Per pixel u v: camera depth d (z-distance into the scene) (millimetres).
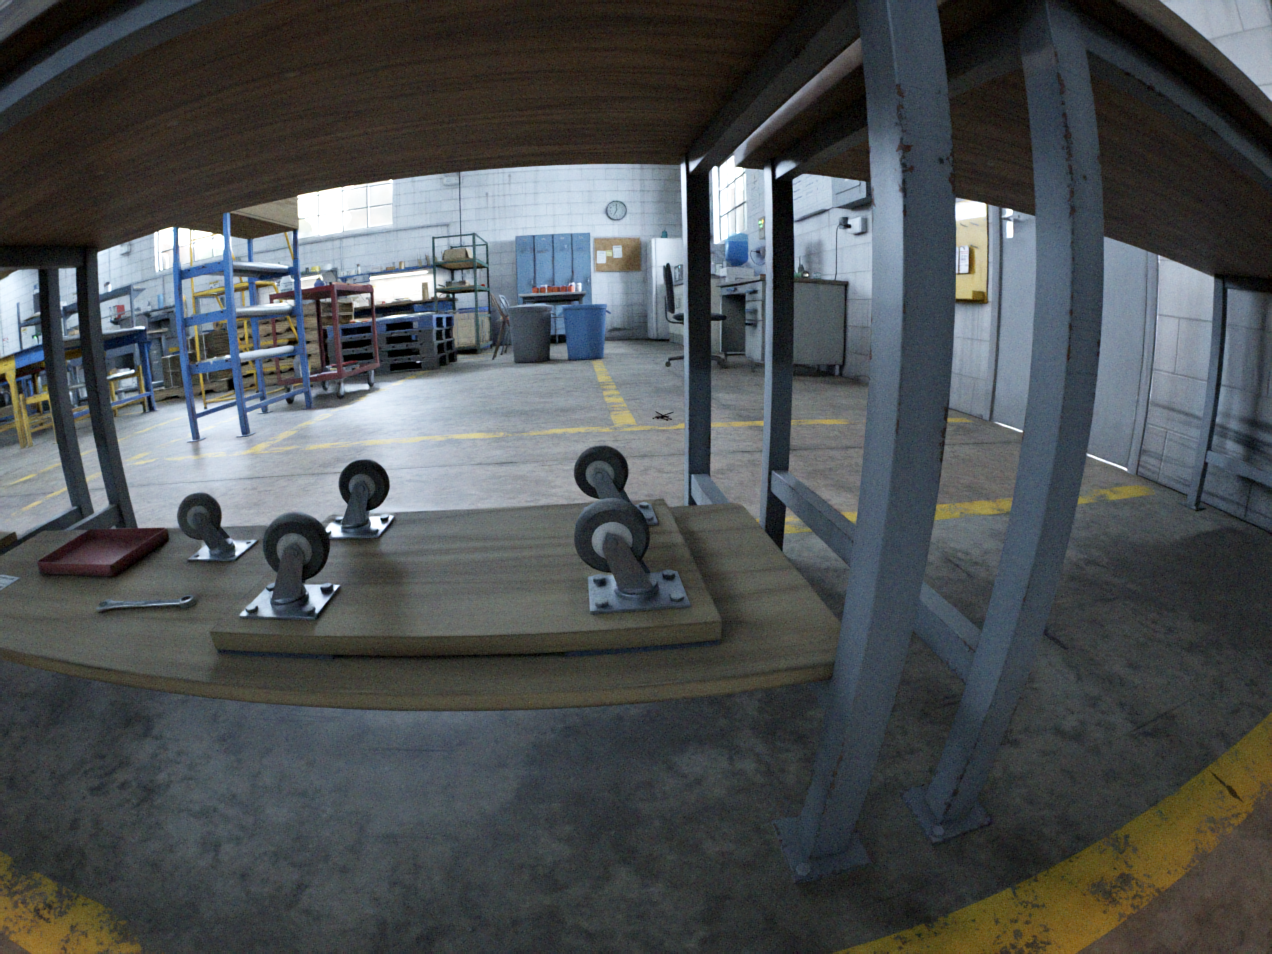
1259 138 261
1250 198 417
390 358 5387
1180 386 1309
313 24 308
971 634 457
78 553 578
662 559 551
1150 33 214
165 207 671
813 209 4236
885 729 385
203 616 463
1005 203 922
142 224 717
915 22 235
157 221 732
